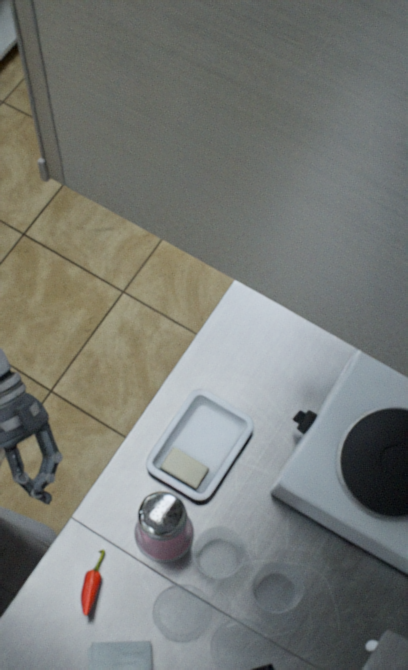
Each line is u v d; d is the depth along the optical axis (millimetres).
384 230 563
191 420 1480
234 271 708
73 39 584
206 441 1467
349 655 1340
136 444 1470
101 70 595
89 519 1424
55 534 2103
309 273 650
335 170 544
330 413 1407
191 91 561
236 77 527
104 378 2486
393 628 1354
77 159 705
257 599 1375
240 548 1406
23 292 2583
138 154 652
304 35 469
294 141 544
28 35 607
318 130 524
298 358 1523
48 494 1353
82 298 2575
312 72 488
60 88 639
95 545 1409
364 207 557
